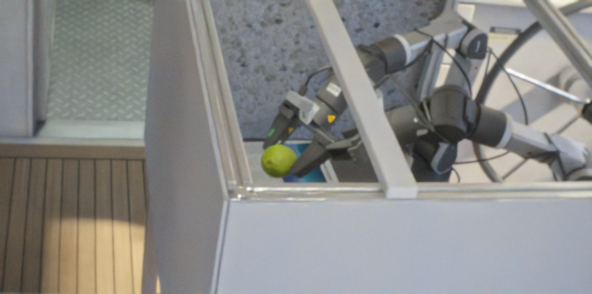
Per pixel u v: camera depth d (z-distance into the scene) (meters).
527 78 2.450
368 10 1.919
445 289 1.125
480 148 2.567
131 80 3.470
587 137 2.814
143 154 3.116
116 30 3.753
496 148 1.345
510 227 1.077
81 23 3.758
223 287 1.046
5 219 2.744
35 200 2.837
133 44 3.684
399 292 1.111
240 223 0.989
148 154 1.887
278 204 0.982
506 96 2.653
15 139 3.070
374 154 1.056
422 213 1.032
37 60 3.005
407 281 1.101
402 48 1.596
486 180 2.852
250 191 0.996
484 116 1.318
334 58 1.218
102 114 3.264
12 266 2.591
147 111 1.924
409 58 1.610
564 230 1.101
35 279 2.567
